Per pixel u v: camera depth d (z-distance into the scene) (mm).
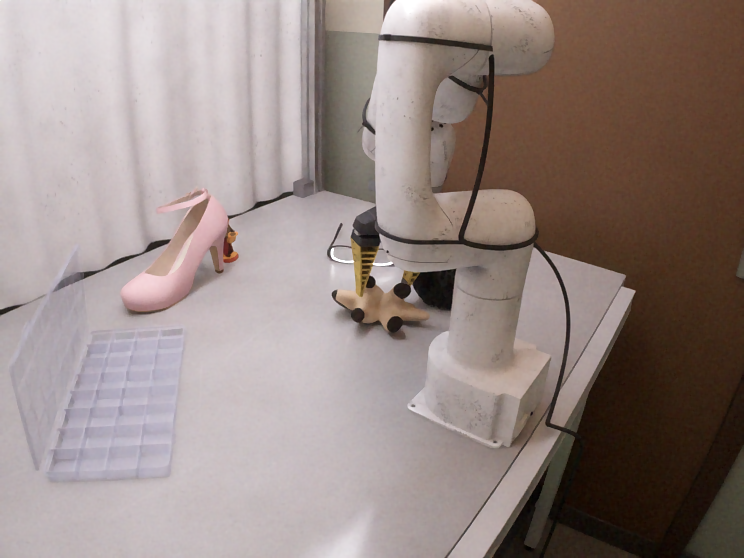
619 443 1316
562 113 1122
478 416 635
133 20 922
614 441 1323
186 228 962
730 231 993
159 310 887
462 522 540
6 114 764
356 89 1416
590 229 1179
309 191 1396
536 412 696
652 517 1324
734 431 1106
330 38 1402
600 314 922
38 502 518
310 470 600
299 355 795
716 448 1146
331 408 696
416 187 509
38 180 864
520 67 512
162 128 1040
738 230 982
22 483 538
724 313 1054
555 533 1484
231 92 1153
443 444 643
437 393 665
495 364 642
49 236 914
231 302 920
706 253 1039
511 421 622
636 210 1102
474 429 646
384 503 562
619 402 1279
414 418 684
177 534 508
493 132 1233
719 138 946
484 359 636
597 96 1064
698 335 1106
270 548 504
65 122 871
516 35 483
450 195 564
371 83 1382
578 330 875
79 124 885
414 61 465
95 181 953
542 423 682
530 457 628
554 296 975
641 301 1163
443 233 539
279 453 621
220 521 528
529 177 1222
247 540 510
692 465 1208
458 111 655
